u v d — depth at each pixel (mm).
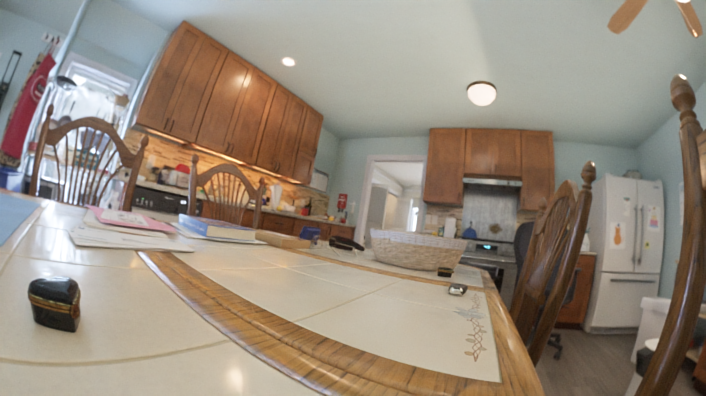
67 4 551
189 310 182
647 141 1759
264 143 2676
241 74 2266
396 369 161
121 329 106
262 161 2680
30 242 115
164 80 1561
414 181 7044
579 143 2612
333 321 248
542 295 519
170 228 552
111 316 113
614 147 2311
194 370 106
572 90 1728
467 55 1808
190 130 1882
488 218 3125
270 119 2708
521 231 1713
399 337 226
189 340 136
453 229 2787
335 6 1517
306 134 3297
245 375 120
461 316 311
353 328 237
